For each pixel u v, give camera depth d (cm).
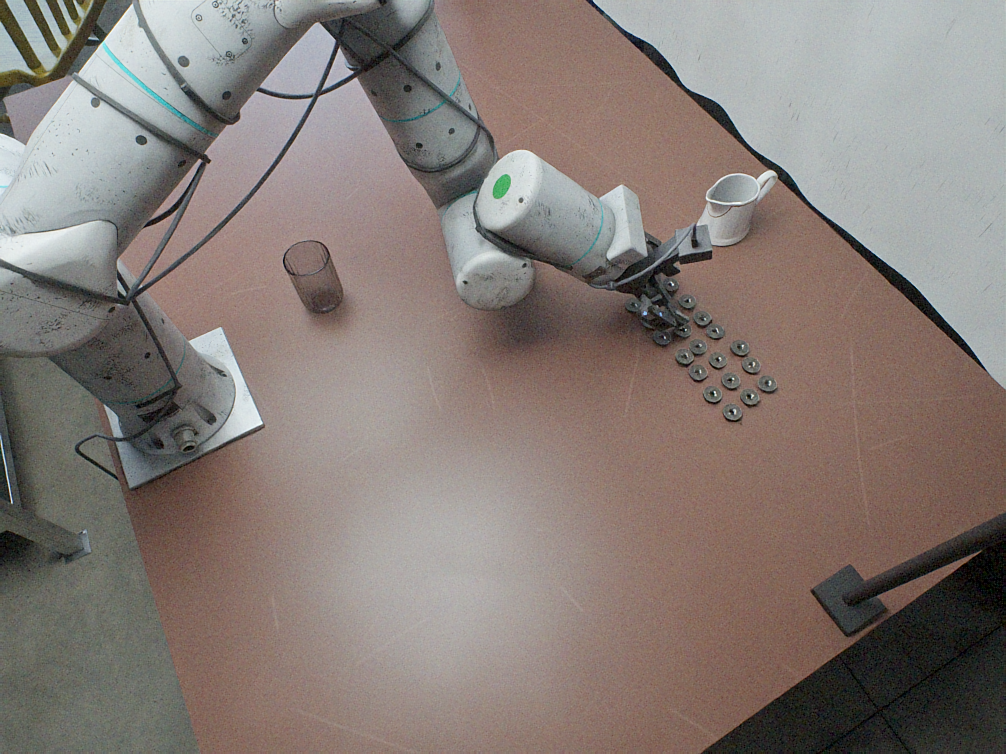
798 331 98.3
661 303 93.0
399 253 107.1
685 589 80.7
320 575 82.5
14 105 126.6
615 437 90.7
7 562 157.0
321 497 87.4
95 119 52.0
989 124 80.8
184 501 87.5
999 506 84.9
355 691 76.1
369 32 62.9
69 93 52.7
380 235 109.0
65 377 181.3
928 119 87.0
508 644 78.1
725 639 77.9
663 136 118.8
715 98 122.5
